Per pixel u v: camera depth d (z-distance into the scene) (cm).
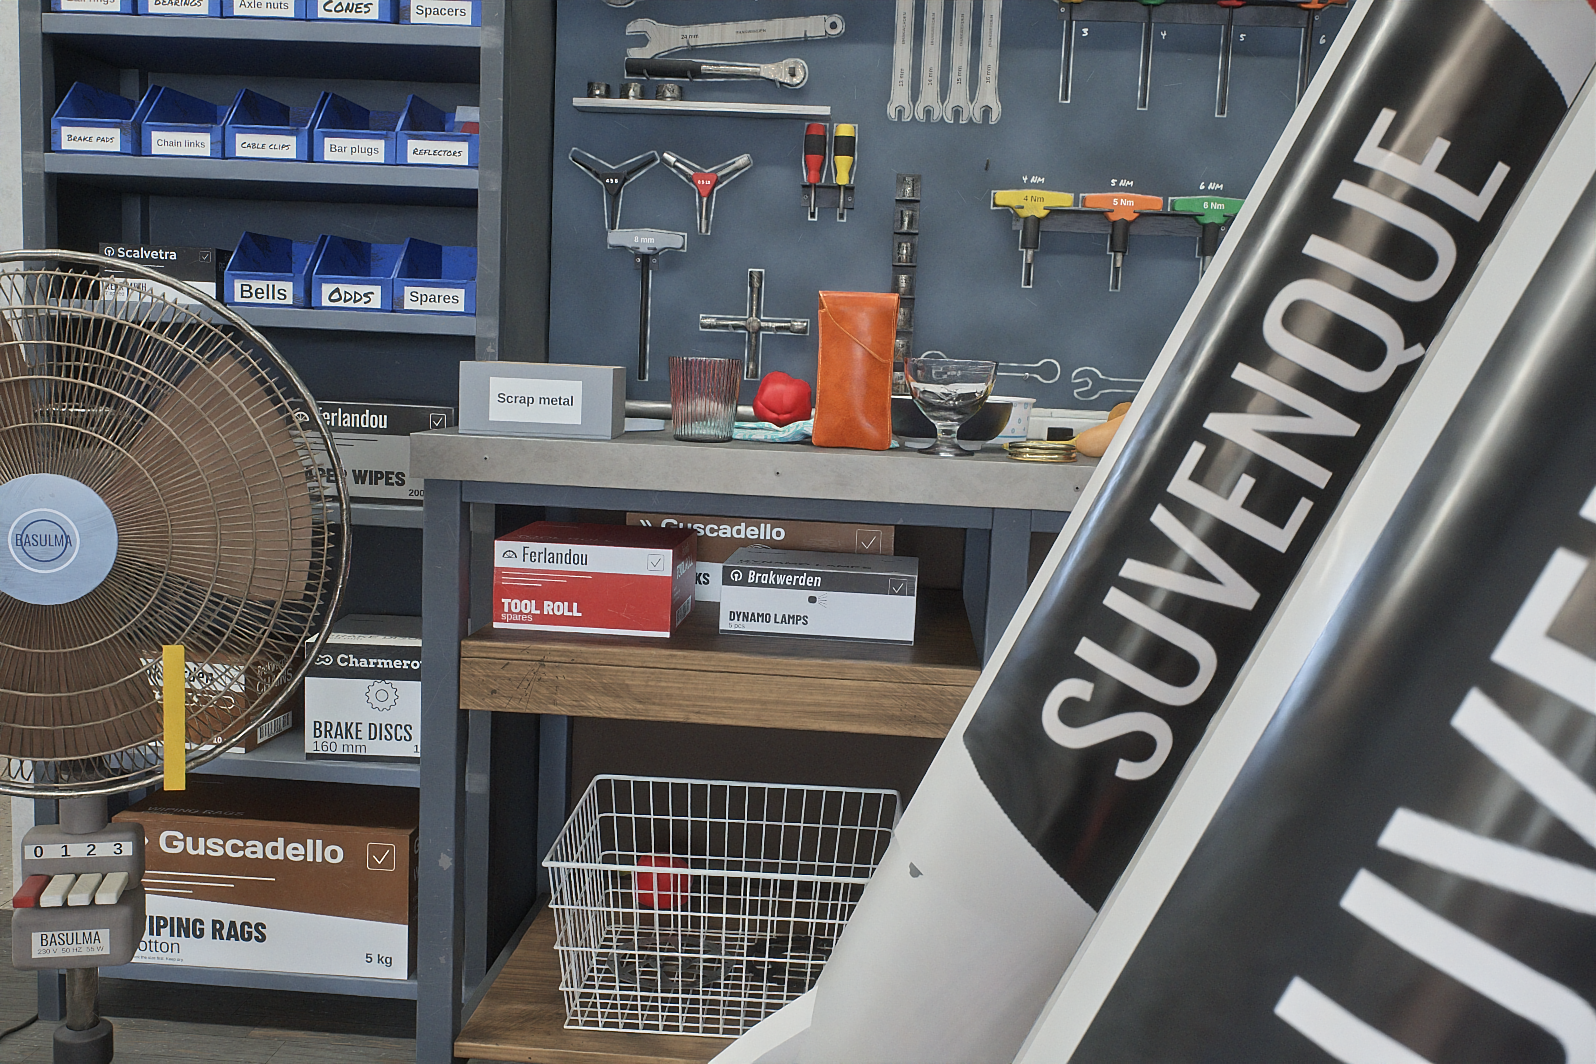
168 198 211.2
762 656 155.8
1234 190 200.2
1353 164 20.9
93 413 115.5
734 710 156.0
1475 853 9.5
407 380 212.1
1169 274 202.1
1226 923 10.3
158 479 122.6
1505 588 9.6
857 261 204.7
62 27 183.3
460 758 159.9
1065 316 203.7
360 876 194.6
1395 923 9.6
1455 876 9.5
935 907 22.7
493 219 182.4
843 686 154.9
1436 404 10.6
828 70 201.8
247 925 196.2
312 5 181.4
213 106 203.7
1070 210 198.9
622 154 205.0
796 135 203.2
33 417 114.5
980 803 22.5
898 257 202.1
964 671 153.8
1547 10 20.1
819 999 24.1
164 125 185.2
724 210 205.0
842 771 215.6
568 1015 168.3
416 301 184.9
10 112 211.9
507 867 202.4
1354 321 20.8
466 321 184.3
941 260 203.9
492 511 186.8
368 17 181.1
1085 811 21.9
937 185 202.7
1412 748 9.7
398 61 192.1
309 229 210.4
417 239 192.6
